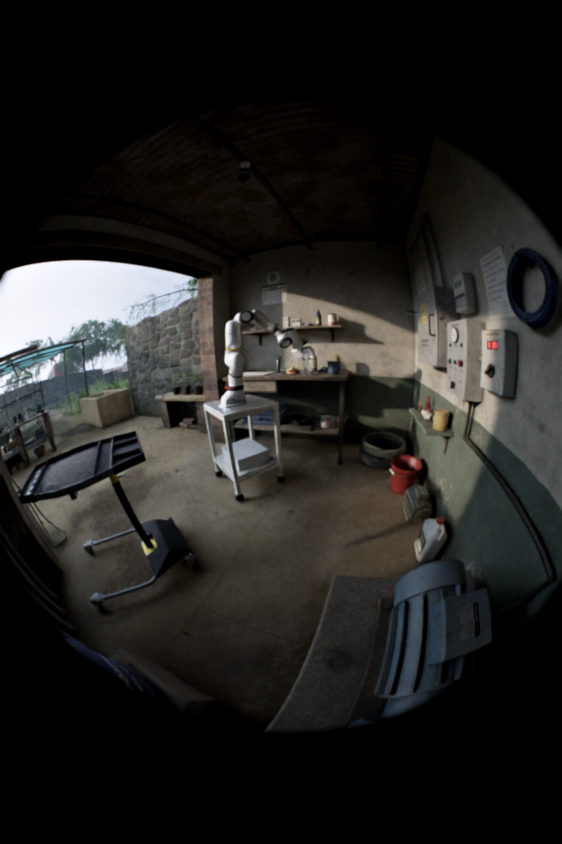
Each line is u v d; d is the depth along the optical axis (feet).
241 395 5.161
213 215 3.770
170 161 1.020
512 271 0.772
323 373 6.591
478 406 2.372
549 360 0.694
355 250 5.816
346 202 3.548
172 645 1.244
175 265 4.980
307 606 2.340
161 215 2.631
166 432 10.032
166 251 4.162
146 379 12.085
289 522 4.369
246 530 4.125
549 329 0.585
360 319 6.679
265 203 3.636
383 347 6.725
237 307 7.909
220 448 8.167
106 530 3.265
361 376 7.296
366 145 1.046
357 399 7.591
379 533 3.739
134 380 12.670
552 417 0.711
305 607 2.323
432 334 3.125
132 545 3.123
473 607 0.408
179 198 2.502
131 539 3.282
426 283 4.099
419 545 2.914
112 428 10.923
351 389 7.554
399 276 5.661
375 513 4.356
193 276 6.393
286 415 8.020
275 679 0.989
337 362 6.049
